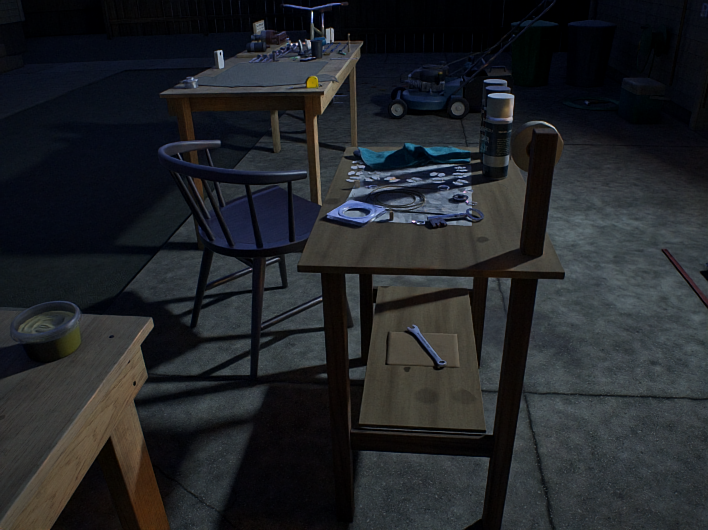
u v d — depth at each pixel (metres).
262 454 1.718
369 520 1.500
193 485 1.617
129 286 2.655
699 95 4.664
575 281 2.577
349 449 1.370
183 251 2.967
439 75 5.214
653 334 2.196
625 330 2.226
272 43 3.745
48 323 0.838
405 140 4.673
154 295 2.575
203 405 1.918
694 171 3.854
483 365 2.065
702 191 3.520
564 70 7.478
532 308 1.136
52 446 0.668
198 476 1.647
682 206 3.314
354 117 4.268
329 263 1.107
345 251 1.151
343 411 1.315
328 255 1.138
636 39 6.123
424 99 5.259
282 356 2.149
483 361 2.086
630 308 2.364
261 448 1.739
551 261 1.088
